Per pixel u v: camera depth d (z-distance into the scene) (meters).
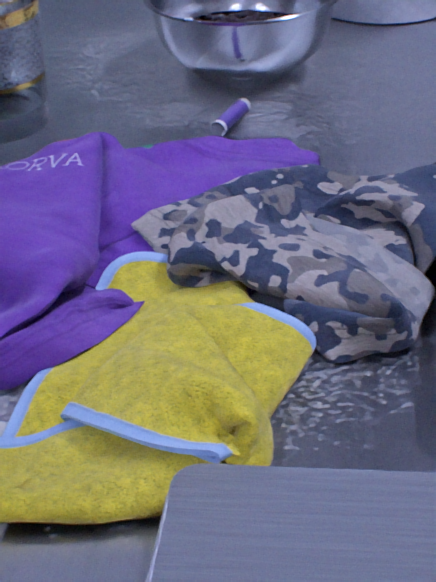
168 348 0.520
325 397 0.542
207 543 0.425
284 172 0.695
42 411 0.530
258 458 0.481
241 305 0.569
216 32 0.803
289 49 0.817
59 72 0.897
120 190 0.667
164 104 0.837
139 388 0.498
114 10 1.014
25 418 0.528
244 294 0.597
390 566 0.412
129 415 0.491
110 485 0.474
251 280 0.591
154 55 0.920
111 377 0.515
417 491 0.444
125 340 0.573
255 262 0.593
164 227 0.644
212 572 0.413
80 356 0.562
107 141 0.709
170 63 0.904
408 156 0.752
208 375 0.484
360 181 0.699
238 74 0.828
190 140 0.751
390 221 0.649
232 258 0.597
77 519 0.469
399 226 0.643
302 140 0.778
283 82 0.864
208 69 0.829
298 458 0.507
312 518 0.434
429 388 0.545
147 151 0.746
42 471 0.492
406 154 0.754
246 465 0.461
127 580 0.450
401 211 0.626
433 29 0.946
